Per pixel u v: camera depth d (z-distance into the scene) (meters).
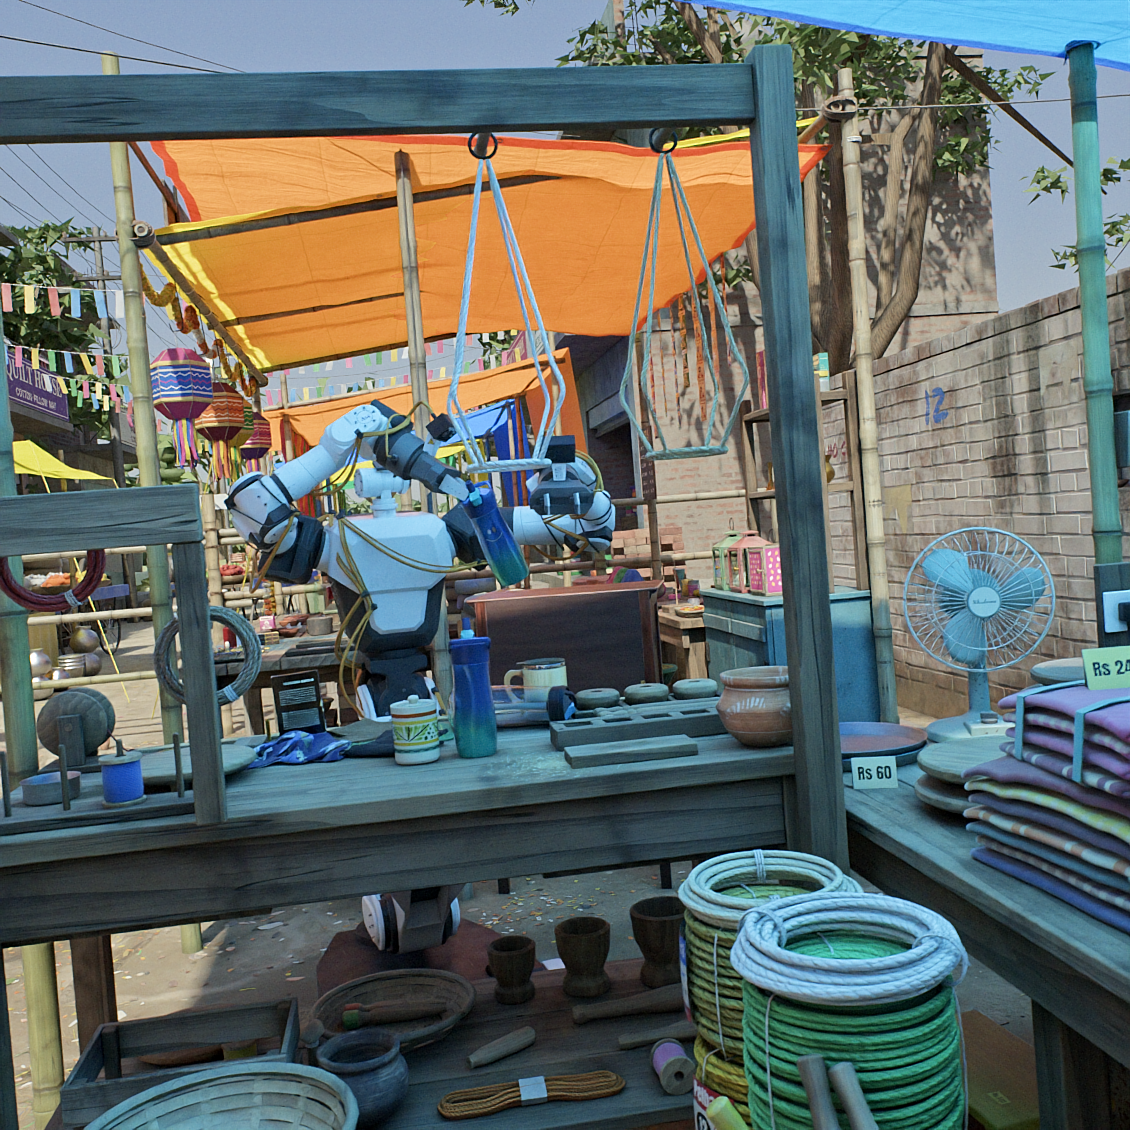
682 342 5.541
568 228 4.189
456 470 2.251
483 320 5.952
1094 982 1.176
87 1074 1.737
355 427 2.219
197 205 4.152
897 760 1.982
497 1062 1.921
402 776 1.768
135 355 3.278
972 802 1.451
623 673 3.550
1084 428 4.472
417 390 3.547
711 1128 1.438
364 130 1.563
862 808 1.741
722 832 1.724
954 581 2.125
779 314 1.637
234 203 4.061
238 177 3.825
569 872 1.712
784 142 1.633
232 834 1.594
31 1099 2.505
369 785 1.723
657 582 3.773
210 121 1.526
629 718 1.935
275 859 1.626
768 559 3.753
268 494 2.187
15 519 1.500
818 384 3.657
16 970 3.313
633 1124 1.723
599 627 3.554
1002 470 5.083
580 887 3.643
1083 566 4.554
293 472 2.199
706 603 4.335
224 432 4.515
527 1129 1.701
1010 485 5.028
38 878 1.578
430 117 1.570
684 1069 1.765
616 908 3.419
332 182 3.770
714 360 5.042
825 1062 1.145
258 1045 2.062
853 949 1.292
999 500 5.135
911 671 6.163
